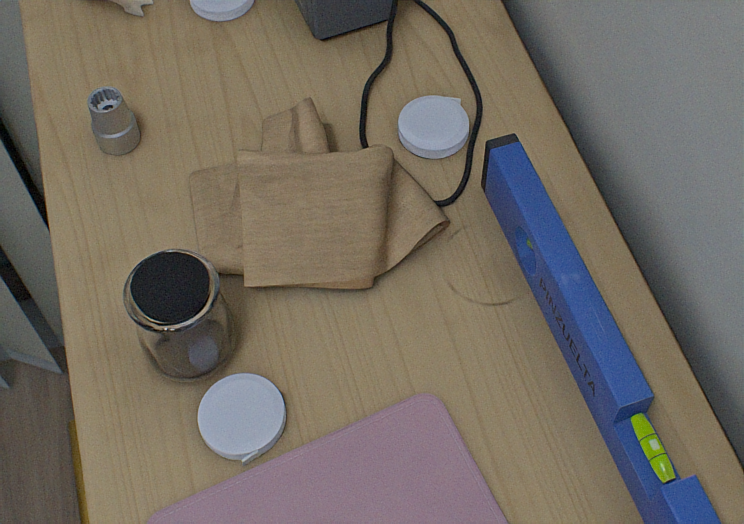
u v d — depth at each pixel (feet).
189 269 1.901
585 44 2.318
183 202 2.297
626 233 2.361
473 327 2.124
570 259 2.024
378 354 2.086
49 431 4.922
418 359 2.080
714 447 1.980
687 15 1.824
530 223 2.072
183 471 1.939
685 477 1.945
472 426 1.999
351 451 1.949
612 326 1.939
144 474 1.935
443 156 2.371
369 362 2.075
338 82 2.509
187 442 1.972
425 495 1.902
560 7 2.411
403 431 1.974
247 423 1.951
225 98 2.474
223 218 2.253
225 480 1.930
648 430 1.843
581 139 2.493
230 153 2.378
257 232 2.138
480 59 2.559
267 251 2.135
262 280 2.122
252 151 2.132
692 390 2.049
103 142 2.334
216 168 2.337
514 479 1.939
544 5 2.511
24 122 3.697
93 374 2.052
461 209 2.295
